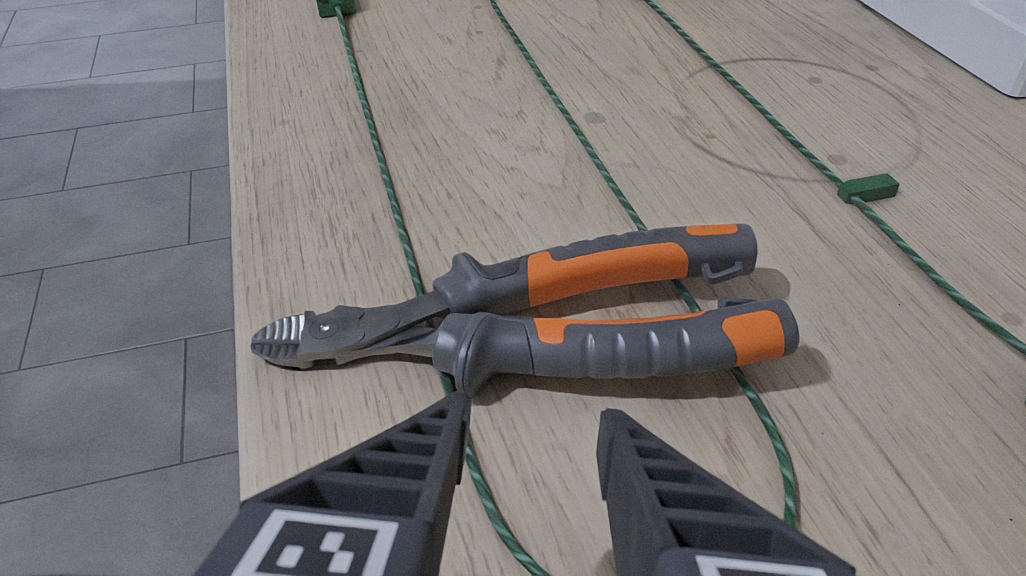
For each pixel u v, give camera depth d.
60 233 1.823
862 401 0.277
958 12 0.452
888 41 0.486
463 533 0.241
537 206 0.365
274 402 0.280
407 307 0.297
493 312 0.300
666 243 0.300
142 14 2.736
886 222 0.352
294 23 0.519
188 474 1.326
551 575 0.231
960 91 0.438
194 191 1.940
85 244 1.791
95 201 1.915
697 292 0.320
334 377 0.289
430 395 0.282
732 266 0.302
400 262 0.337
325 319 0.295
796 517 0.243
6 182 1.981
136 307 1.633
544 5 0.534
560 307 0.314
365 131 0.416
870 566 0.231
